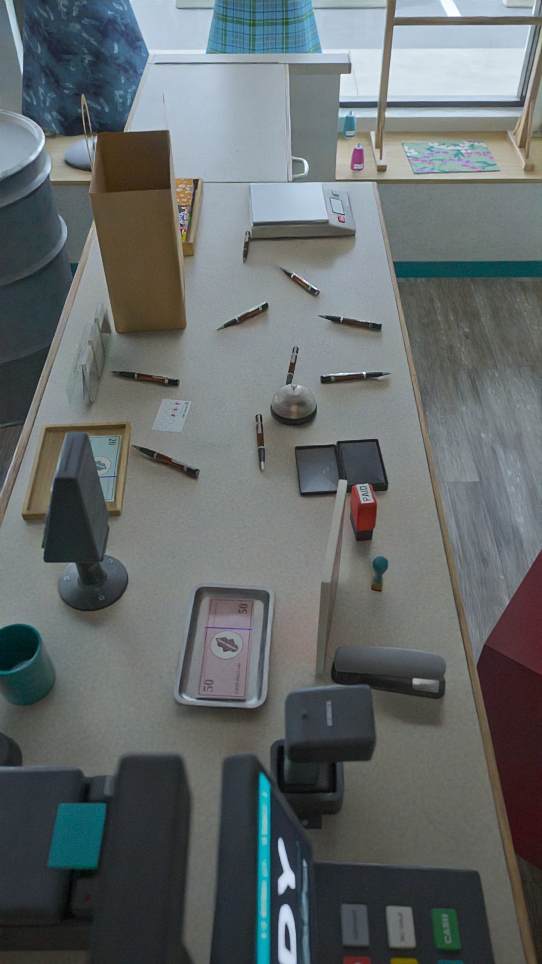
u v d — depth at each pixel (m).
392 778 0.915
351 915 0.762
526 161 3.099
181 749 0.941
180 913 0.431
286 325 1.563
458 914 0.787
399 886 0.794
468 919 0.785
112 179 1.581
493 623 2.137
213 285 1.667
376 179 3.058
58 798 0.766
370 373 1.435
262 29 2.764
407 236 3.244
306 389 1.354
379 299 1.628
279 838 0.591
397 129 3.380
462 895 0.800
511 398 2.810
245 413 1.374
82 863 0.722
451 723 0.964
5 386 2.588
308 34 2.842
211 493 1.238
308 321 1.572
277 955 0.536
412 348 3.022
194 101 2.404
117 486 1.242
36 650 1.002
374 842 0.865
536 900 1.650
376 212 1.897
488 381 2.878
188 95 2.439
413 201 3.131
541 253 3.306
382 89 3.012
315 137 2.833
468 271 3.359
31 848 0.733
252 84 2.505
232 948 0.491
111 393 1.413
